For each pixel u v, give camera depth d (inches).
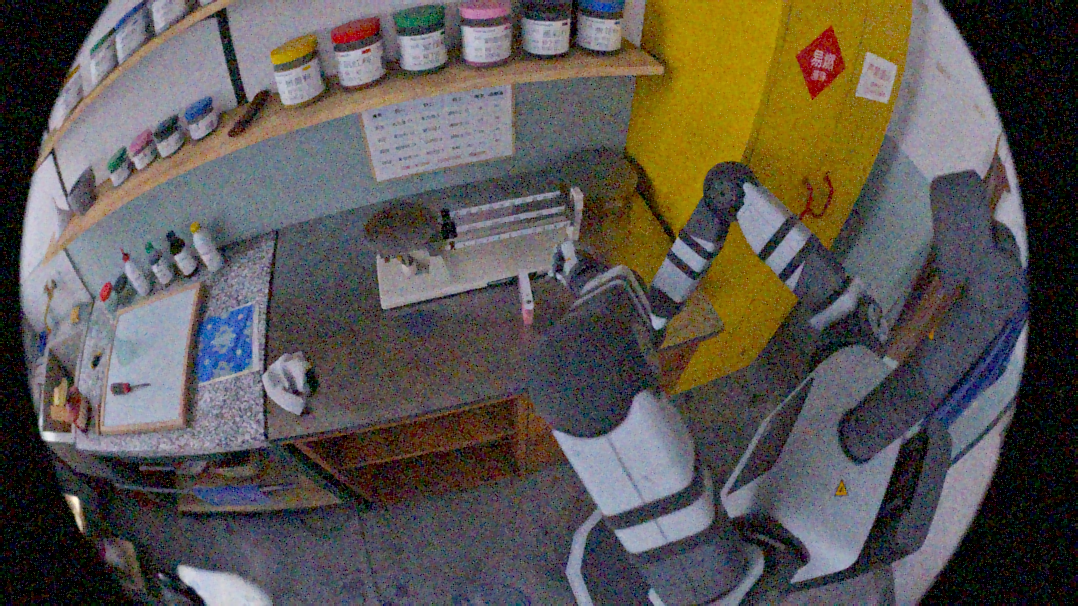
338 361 33.54
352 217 44.10
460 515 54.97
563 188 44.71
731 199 22.39
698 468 11.03
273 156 36.94
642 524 10.83
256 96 29.88
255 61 28.91
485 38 29.66
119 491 45.54
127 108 24.08
